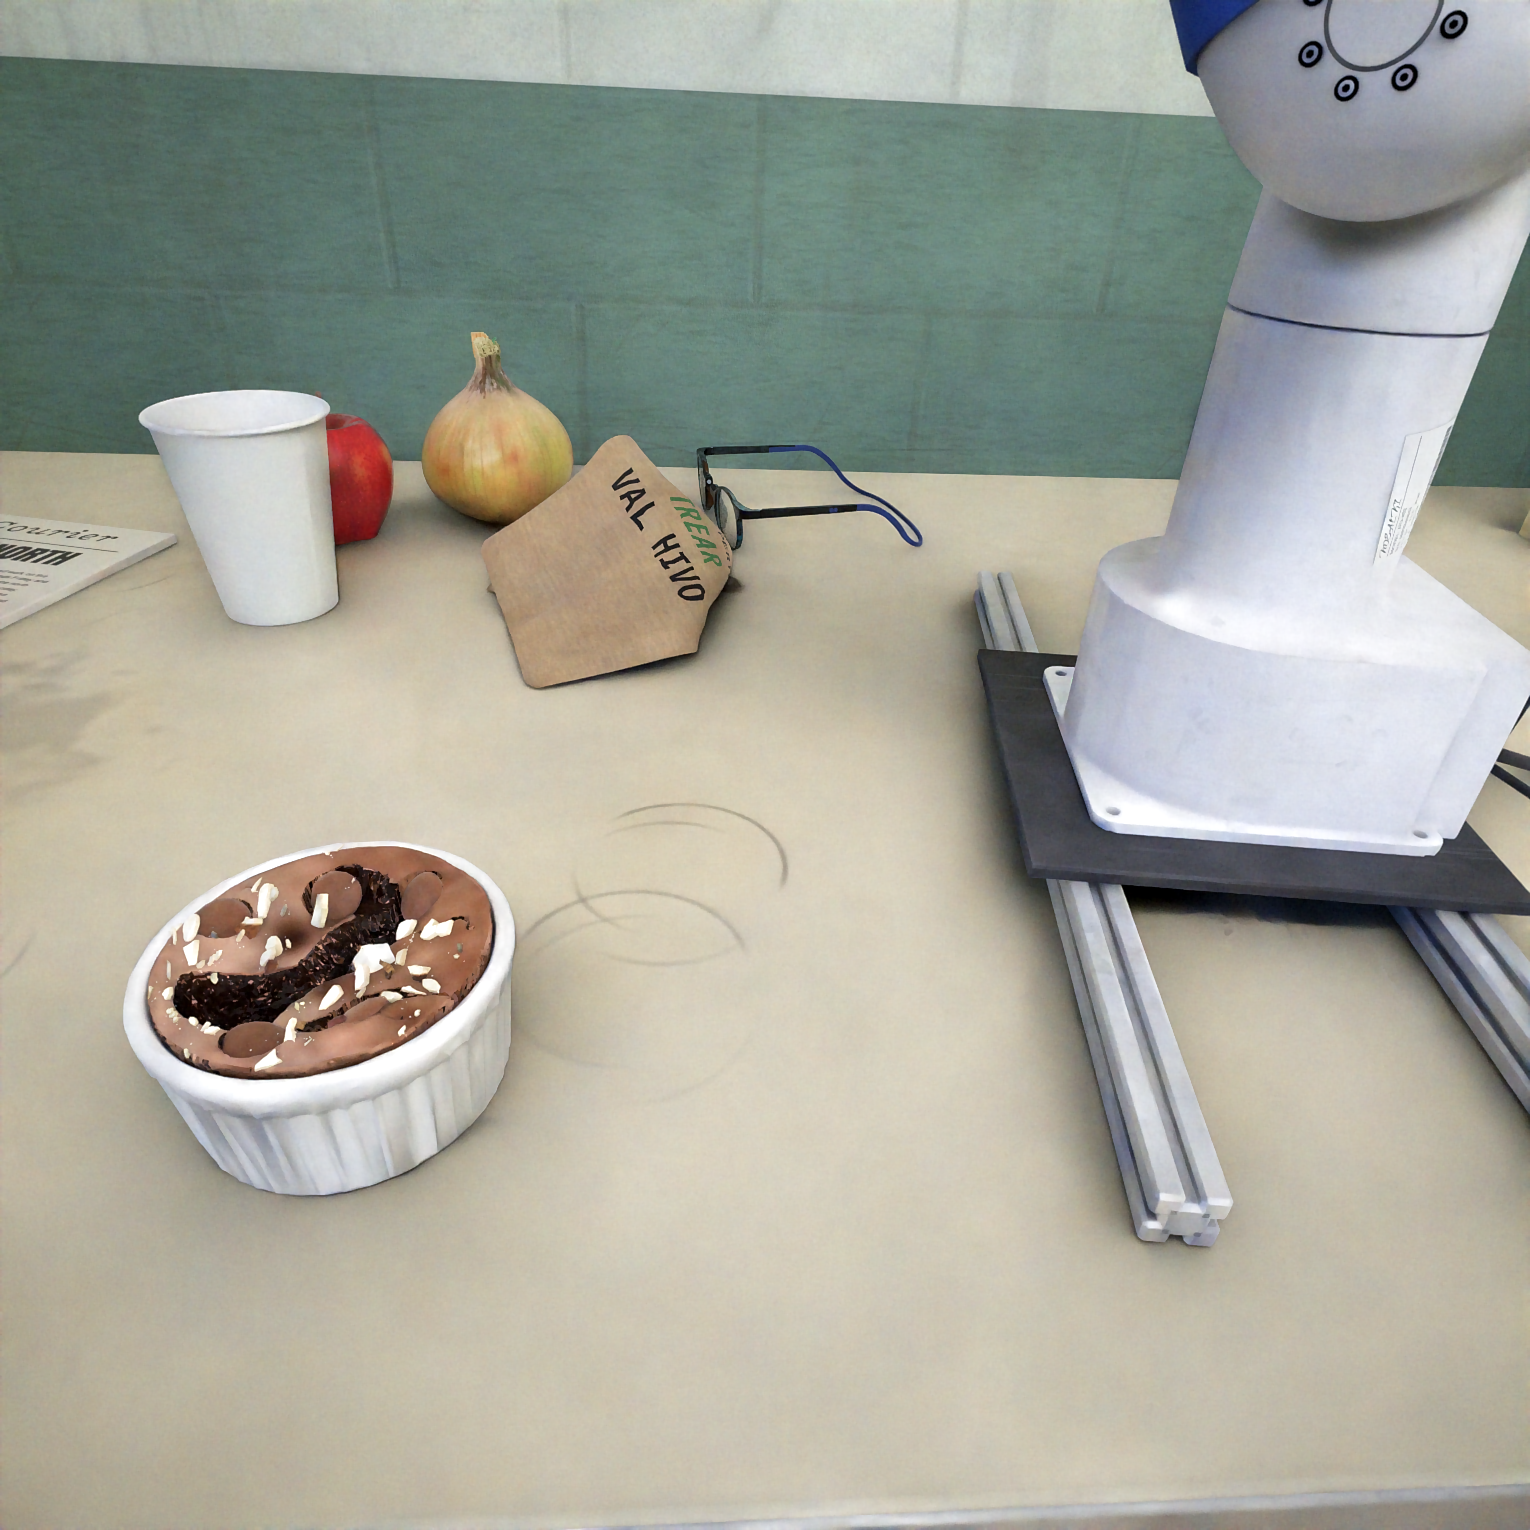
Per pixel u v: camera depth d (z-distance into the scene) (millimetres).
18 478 748
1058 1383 232
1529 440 1283
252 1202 262
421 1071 250
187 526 678
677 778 440
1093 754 401
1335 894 351
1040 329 1178
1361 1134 294
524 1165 274
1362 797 360
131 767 430
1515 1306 252
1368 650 341
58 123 1018
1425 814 373
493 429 647
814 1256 256
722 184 1080
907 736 479
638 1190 269
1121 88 1053
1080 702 408
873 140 1065
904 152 1073
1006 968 347
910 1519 210
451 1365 230
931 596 627
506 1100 292
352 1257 250
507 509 671
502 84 1021
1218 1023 330
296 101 1019
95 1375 225
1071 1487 214
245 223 1075
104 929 346
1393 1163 286
